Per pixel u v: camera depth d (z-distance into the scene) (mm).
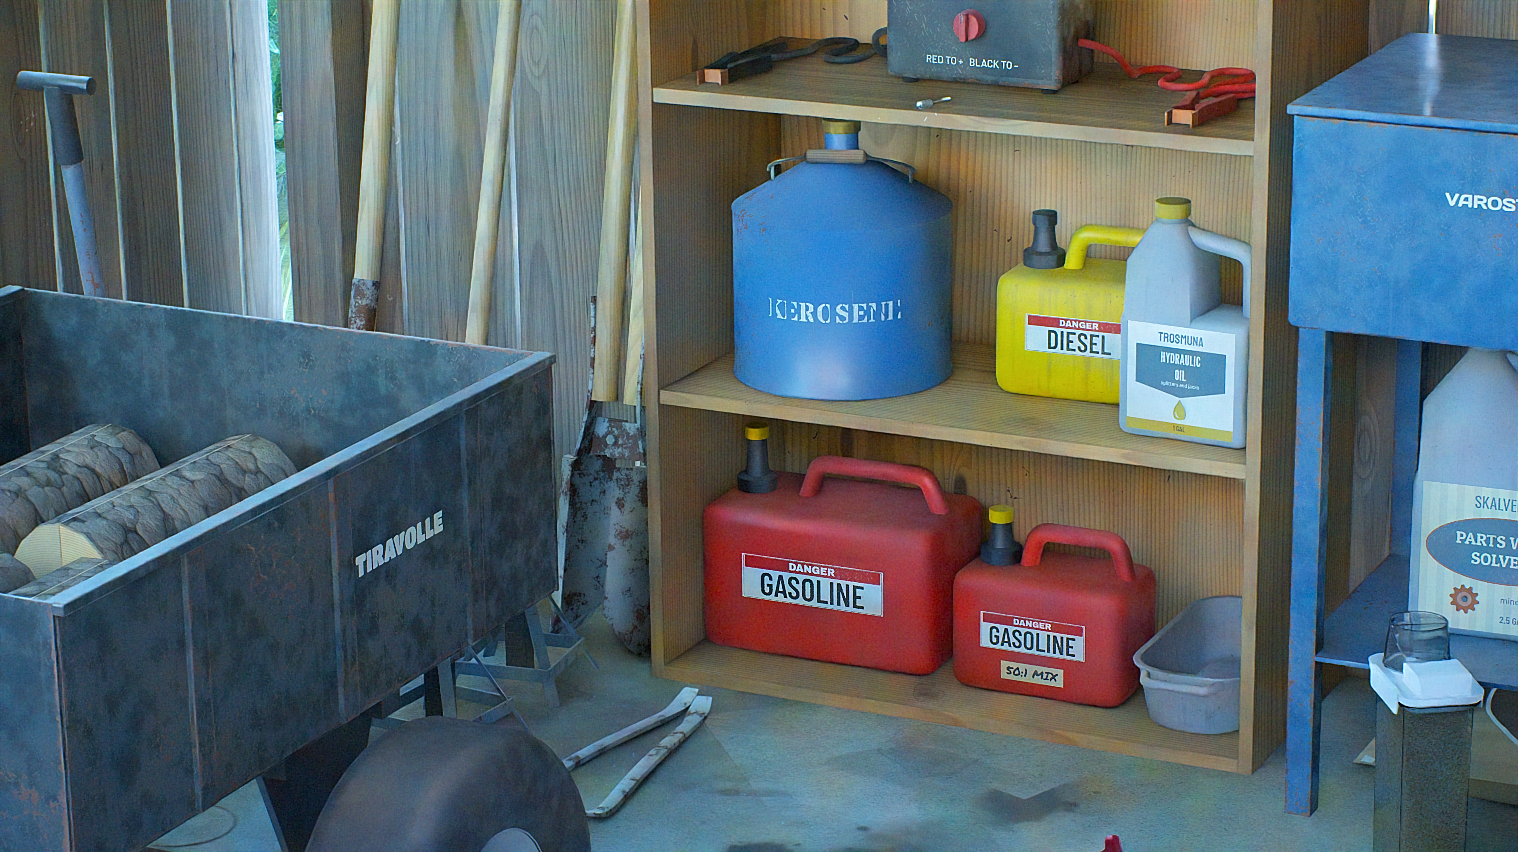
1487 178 4160
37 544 3862
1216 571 4977
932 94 4670
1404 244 4224
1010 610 4792
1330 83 4342
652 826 4488
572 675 4982
